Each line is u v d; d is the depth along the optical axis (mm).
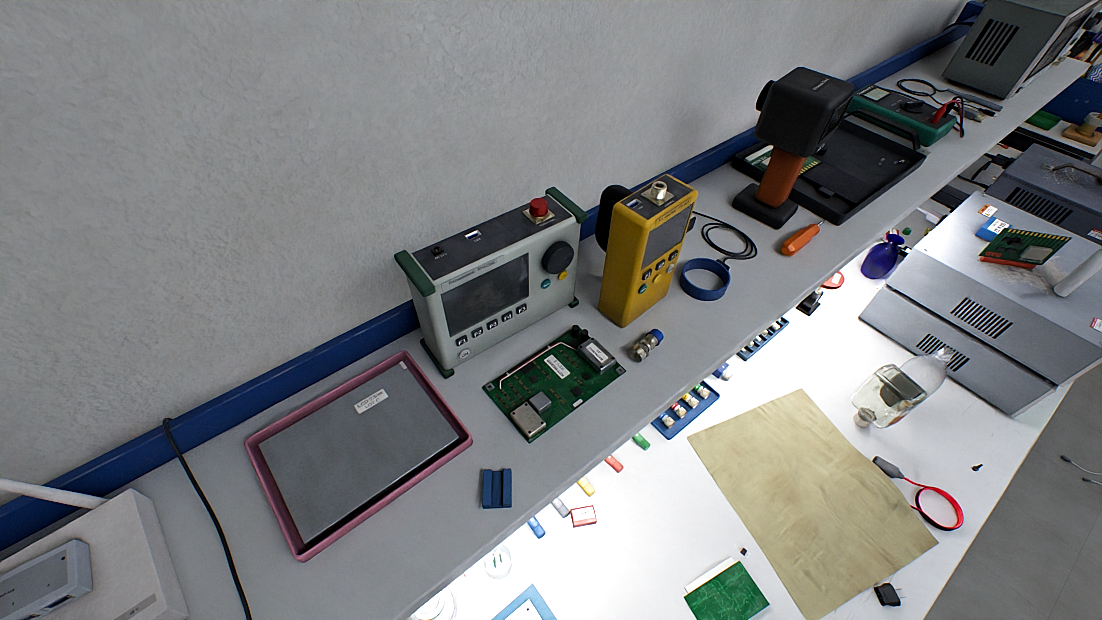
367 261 579
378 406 526
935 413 1069
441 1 449
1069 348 918
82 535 415
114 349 455
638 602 821
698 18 685
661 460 985
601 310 628
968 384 1094
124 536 415
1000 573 1628
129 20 328
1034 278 995
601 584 837
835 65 1055
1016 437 1035
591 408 543
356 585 425
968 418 1062
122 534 416
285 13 380
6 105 316
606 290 596
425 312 498
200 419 488
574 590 831
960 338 1062
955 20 1362
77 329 425
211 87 379
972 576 1621
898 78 1110
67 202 366
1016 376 1009
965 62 1052
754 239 736
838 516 914
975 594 1586
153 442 470
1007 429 1047
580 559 862
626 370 577
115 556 405
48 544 410
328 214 509
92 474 449
